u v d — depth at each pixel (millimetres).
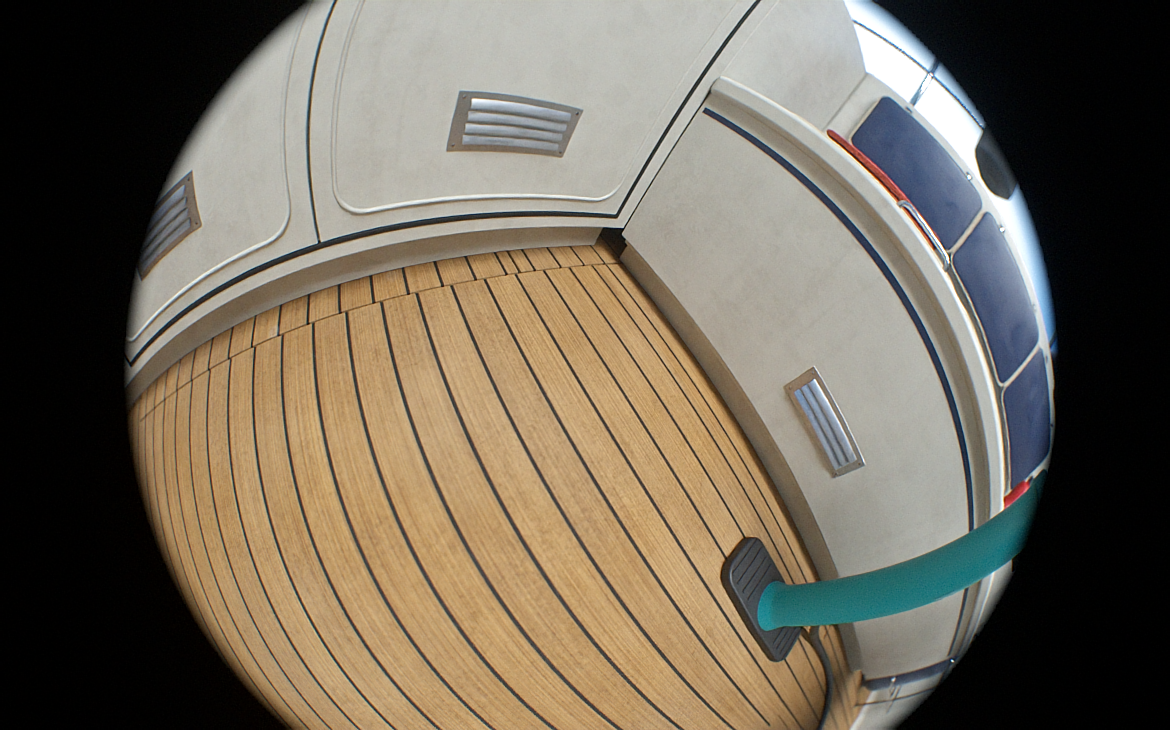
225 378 166
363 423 260
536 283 475
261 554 117
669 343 541
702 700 203
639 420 415
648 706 189
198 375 130
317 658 87
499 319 408
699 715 185
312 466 206
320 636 109
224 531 89
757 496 437
